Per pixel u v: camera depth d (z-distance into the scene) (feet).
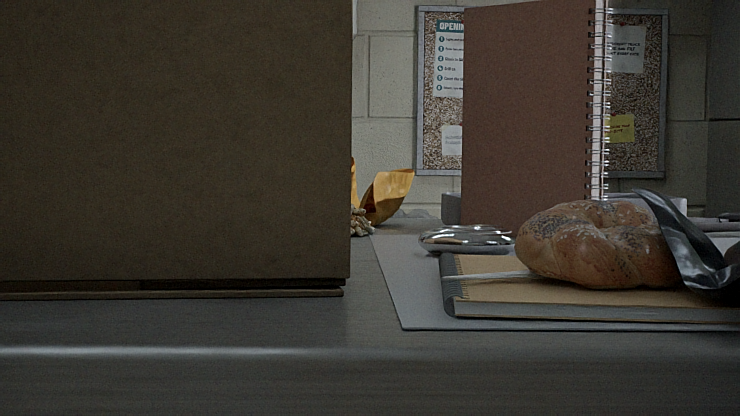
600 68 2.952
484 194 3.272
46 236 1.981
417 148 9.655
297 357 1.594
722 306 1.792
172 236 2.015
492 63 3.231
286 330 1.720
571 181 3.033
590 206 2.080
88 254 1.994
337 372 1.596
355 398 1.599
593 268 1.914
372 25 9.633
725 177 9.215
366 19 9.628
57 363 1.583
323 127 2.044
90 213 1.990
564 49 3.035
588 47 2.978
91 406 1.589
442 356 1.601
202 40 2.000
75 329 1.709
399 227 3.635
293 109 2.033
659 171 9.732
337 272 2.066
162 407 1.592
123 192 1.997
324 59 2.036
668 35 9.713
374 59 9.653
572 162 3.028
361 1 9.617
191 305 1.957
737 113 8.954
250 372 1.592
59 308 1.908
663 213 1.870
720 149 9.339
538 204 3.122
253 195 2.033
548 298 1.836
